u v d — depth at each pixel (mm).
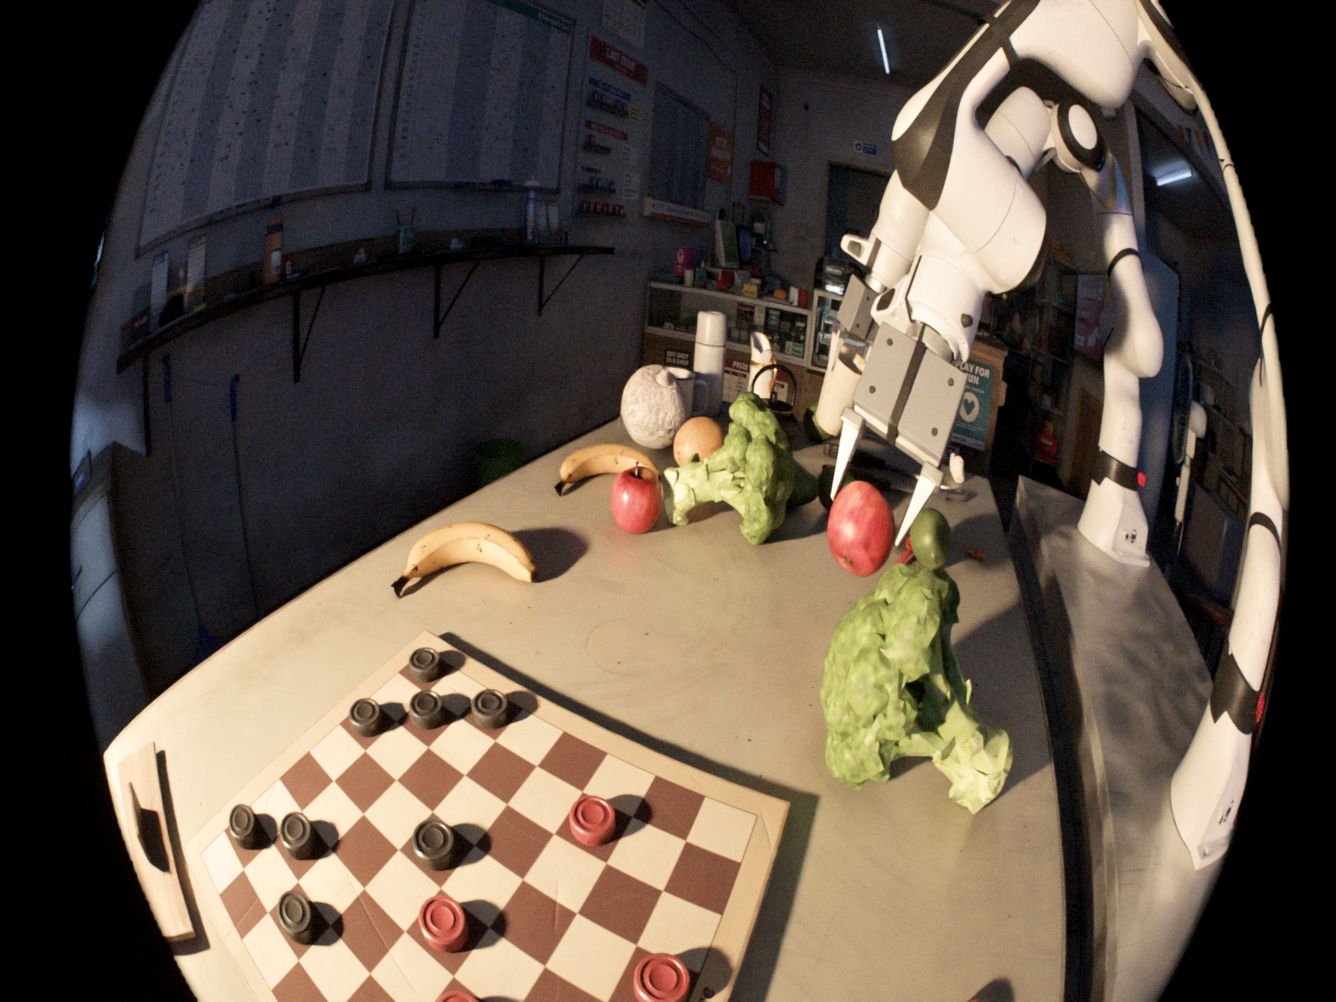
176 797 210
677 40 3530
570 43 2485
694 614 591
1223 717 200
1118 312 691
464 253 1819
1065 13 251
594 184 2982
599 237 3224
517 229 2516
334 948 205
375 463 1996
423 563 570
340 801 299
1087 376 3399
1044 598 735
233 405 1196
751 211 5698
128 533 790
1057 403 4334
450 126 1937
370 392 1907
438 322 2184
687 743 434
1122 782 323
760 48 5131
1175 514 1450
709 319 1159
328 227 1523
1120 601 621
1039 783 378
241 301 987
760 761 422
